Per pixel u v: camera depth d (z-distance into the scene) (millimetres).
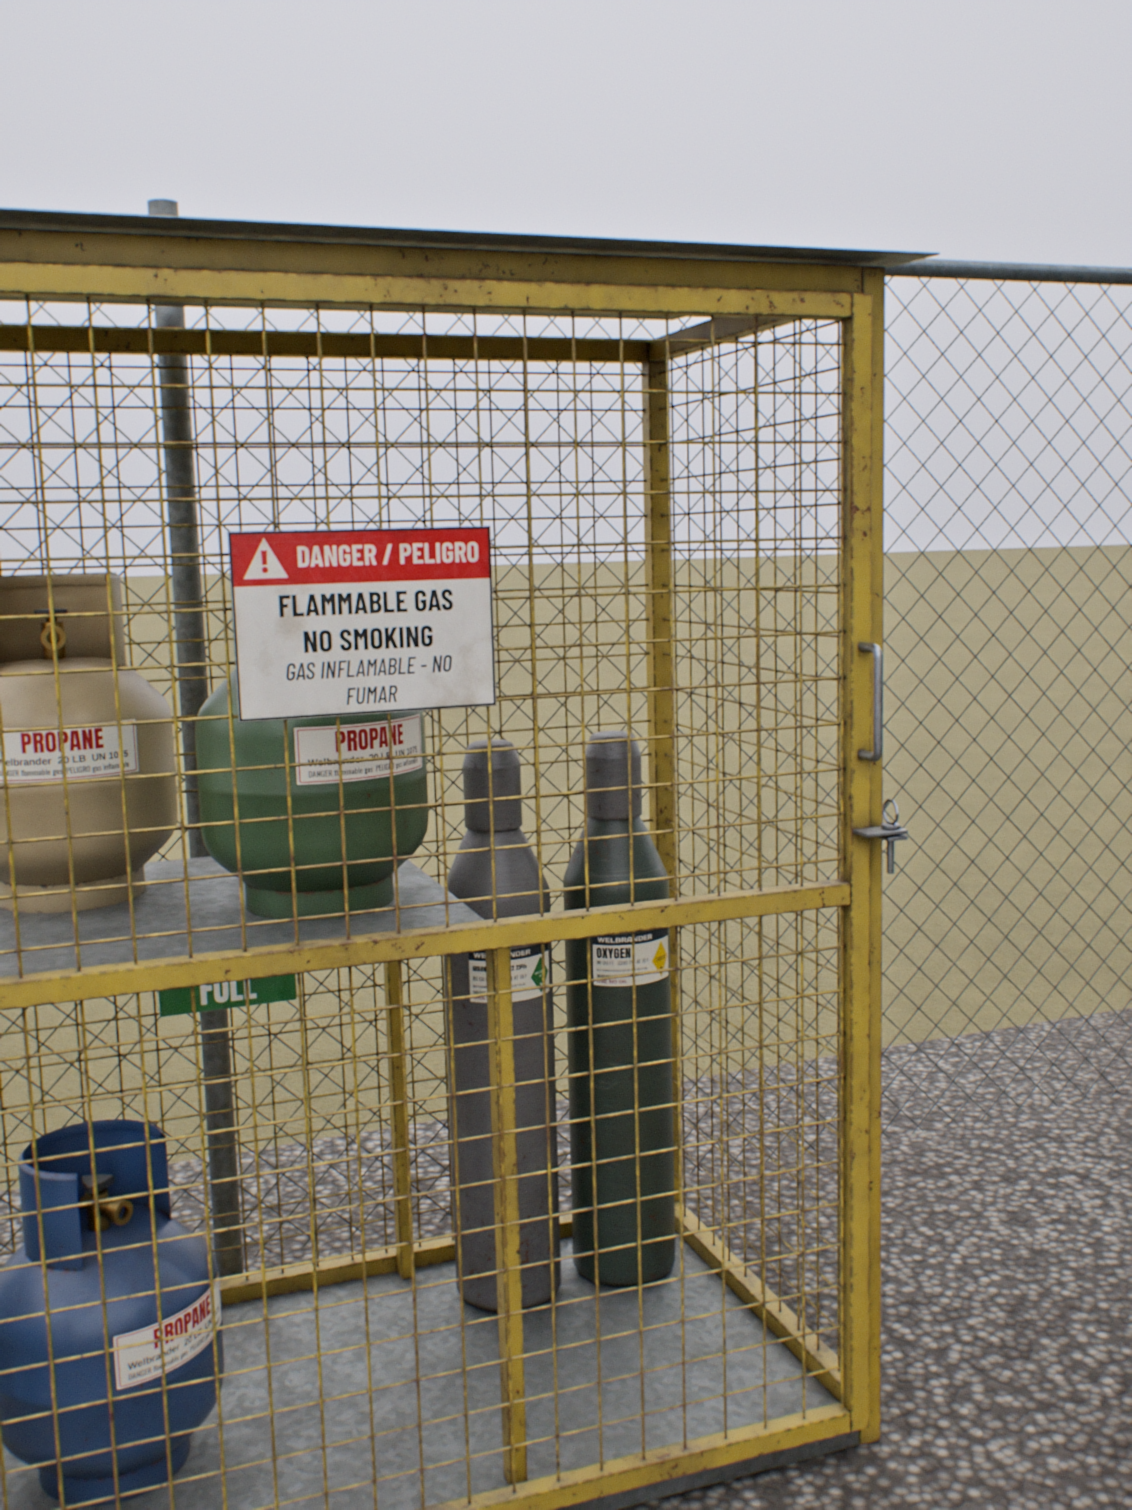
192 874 2220
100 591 2129
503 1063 1868
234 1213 2456
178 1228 2030
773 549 2169
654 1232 2462
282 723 1841
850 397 1840
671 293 1738
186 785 2428
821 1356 2199
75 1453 1879
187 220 1526
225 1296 2450
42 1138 2018
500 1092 1804
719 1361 2244
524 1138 2356
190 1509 1933
